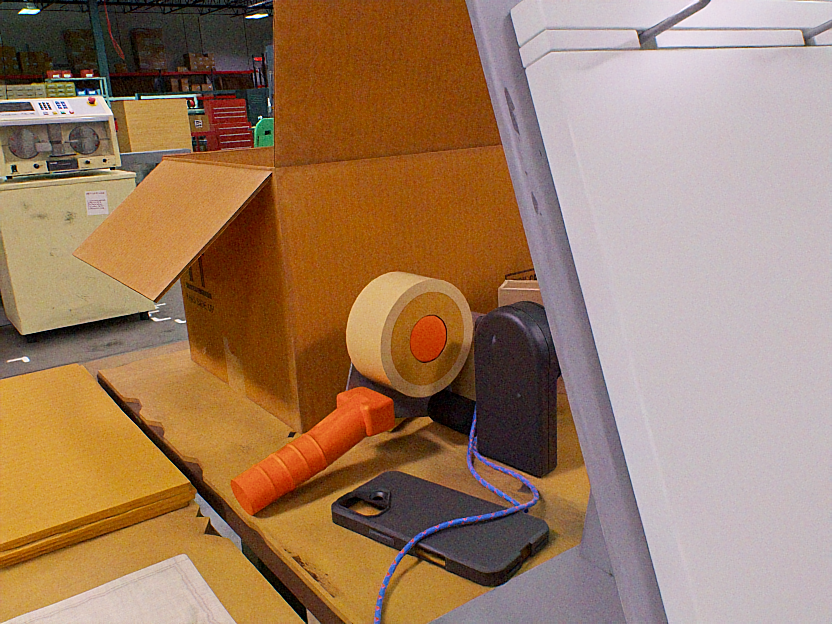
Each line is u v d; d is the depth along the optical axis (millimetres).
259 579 505
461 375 713
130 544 554
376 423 625
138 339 4191
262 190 678
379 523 539
